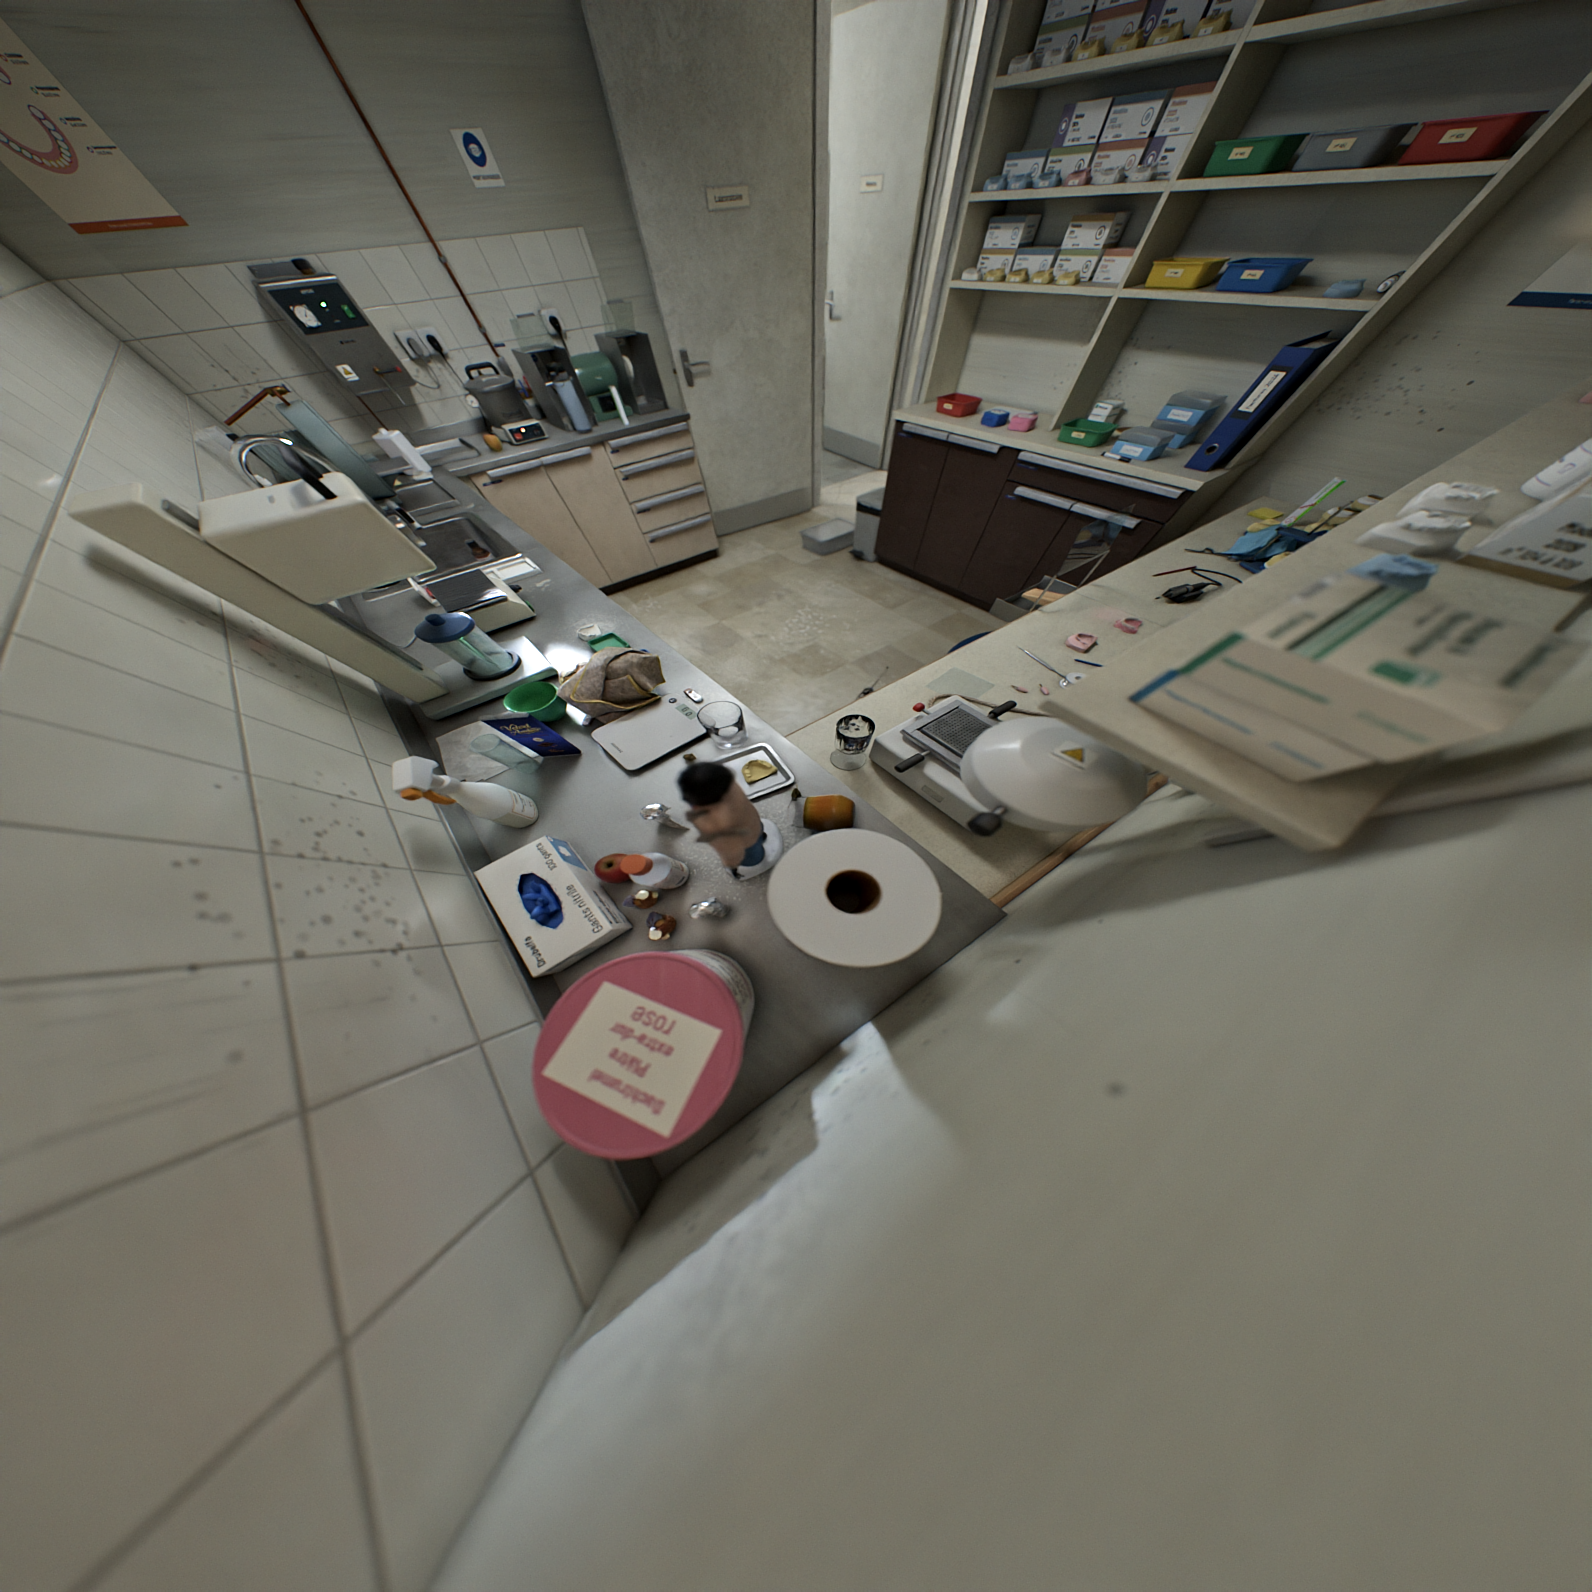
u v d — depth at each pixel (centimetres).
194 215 123.0
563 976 55.0
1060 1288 13.7
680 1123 32.3
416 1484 18.9
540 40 128.9
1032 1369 12.2
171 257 126.1
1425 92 86.9
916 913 39.6
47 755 29.3
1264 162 96.3
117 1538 13.8
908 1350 14.7
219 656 52.1
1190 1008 21.5
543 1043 35.8
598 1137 32.0
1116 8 99.6
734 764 73.7
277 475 160.3
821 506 315.9
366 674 72.3
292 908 34.8
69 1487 13.8
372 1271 22.7
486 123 135.1
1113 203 123.7
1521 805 20.7
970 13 170.6
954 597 239.5
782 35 141.0
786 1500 12.9
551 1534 16.2
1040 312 151.0
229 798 38.0
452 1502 19.2
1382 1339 9.2
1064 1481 10.0
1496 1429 7.6
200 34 106.0
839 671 208.2
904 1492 11.5
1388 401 114.1
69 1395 14.8
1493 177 80.3
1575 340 92.9
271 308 141.2
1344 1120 13.2
